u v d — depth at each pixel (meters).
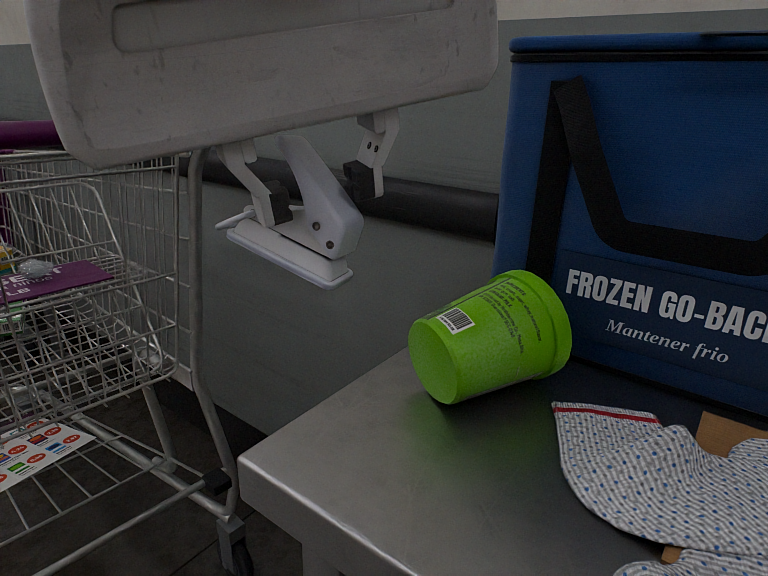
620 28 0.678
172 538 1.335
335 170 1.034
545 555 0.287
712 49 0.364
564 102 0.422
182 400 1.772
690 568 0.271
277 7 0.200
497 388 0.414
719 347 0.414
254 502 0.357
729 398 0.422
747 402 0.415
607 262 0.448
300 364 1.310
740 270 0.356
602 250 0.450
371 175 0.261
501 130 0.816
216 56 0.196
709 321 0.413
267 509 0.349
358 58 0.222
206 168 1.267
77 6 0.167
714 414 0.412
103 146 0.191
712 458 0.347
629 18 0.669
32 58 1.728
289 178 1.099
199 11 0.189
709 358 0.421
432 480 0.340
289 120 0.220
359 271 1.092
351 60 0.221
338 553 0.311
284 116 0.218
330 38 0.213
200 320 0.992
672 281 0.421
